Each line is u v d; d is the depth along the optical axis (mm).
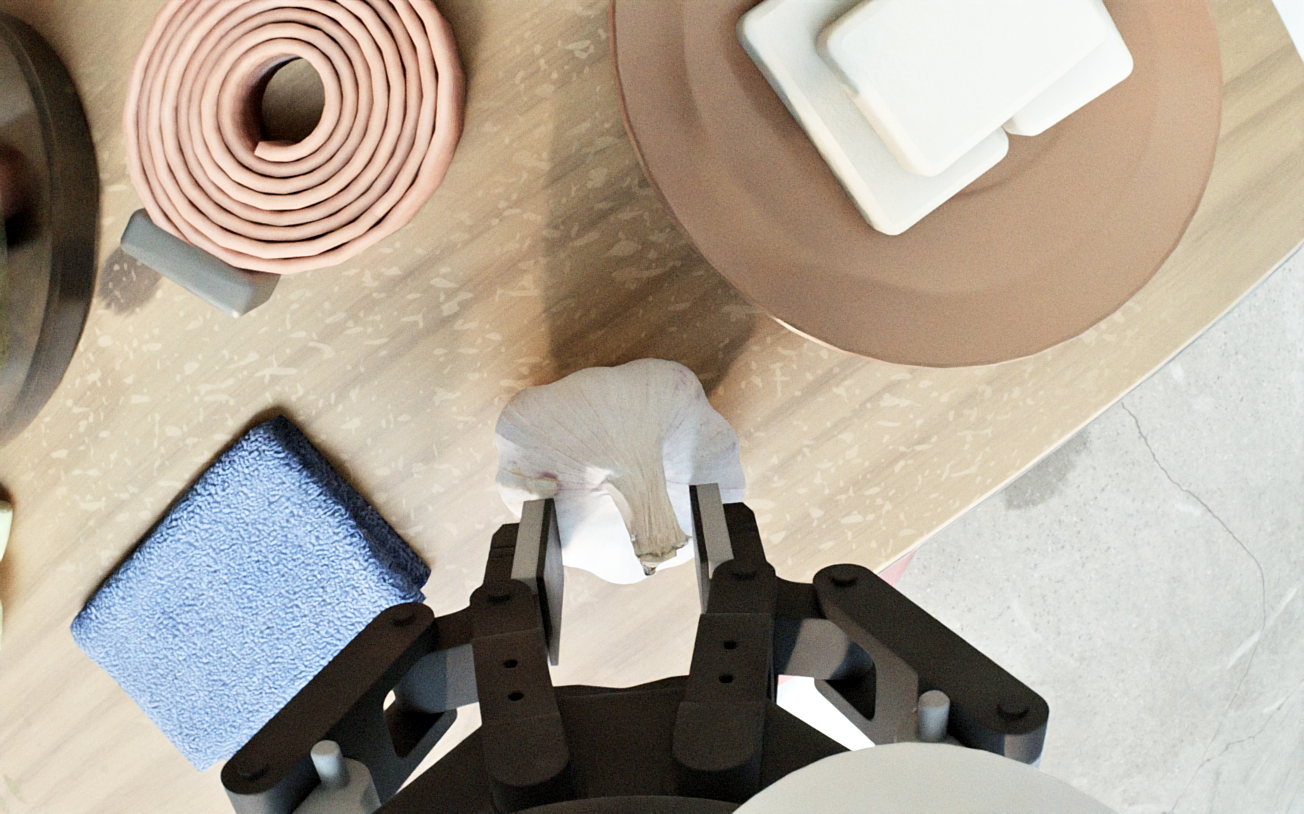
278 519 270
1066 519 908
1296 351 881
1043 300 260
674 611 295
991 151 245
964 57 222
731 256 250
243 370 271
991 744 146
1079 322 258
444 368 274
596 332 274
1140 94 252
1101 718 971
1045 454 294
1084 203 260
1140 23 247
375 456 279
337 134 231
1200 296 280
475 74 255
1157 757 994
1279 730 1008
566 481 239
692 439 242
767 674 163
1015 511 903
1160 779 1003
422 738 186
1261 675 979
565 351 275
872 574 190
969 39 221
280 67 248
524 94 257
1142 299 279
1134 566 927
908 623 174
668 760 150
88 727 298
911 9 219
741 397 280
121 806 307
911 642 169
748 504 288
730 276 250
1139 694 967
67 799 307
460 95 245
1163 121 252
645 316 273
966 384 283
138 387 271
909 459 287
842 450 286
